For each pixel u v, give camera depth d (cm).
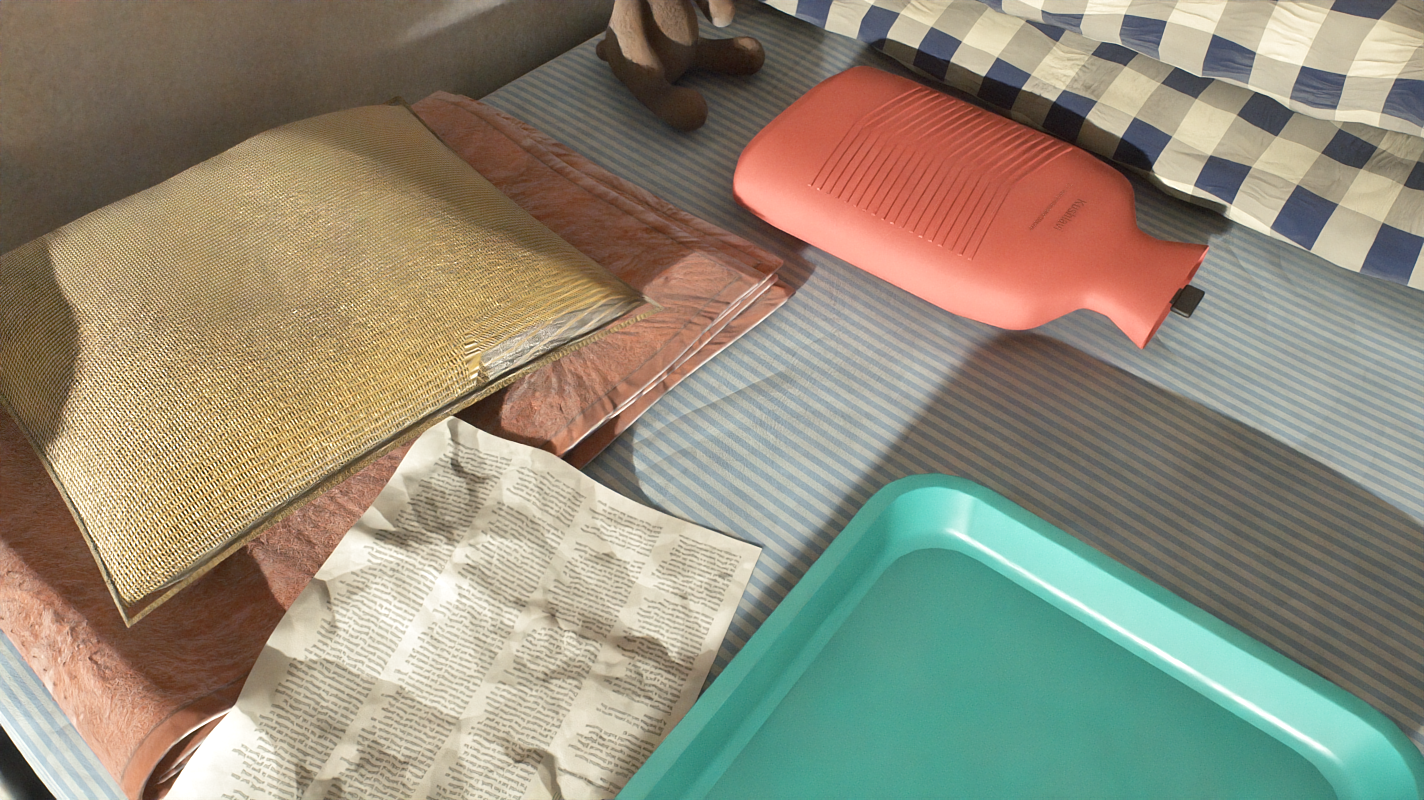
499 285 63.6
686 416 70.3
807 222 77.4
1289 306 78.3
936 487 62.3
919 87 85.9
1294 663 55.3
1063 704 57.1
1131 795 54.0
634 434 69.2
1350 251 76.7
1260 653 55.7
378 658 57.7
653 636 60.1
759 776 54.3
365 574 58.9
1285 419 71.3
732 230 82.4
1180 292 74.1
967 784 54.2
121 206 66.5
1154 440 69.8
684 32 89.6
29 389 59.8
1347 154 80.7
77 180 78.7
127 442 55.2
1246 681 56.4
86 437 56.4
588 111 92.4
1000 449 69.1
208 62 81.8
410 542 60.4
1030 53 89.2
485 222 66.1
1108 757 55.3
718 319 73.7
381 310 60.8
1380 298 78.8
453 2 96.5
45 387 58.8
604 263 76.2
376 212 65.1
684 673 58.6
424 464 64.1
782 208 78.2
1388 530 65.4
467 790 54.2
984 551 62.9
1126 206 77.7
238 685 54.4
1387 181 78.0
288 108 89.1
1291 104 78.2
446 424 64.2
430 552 60.1
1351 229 76.5
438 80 99.8
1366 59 72.1
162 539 54.0
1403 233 75.7
